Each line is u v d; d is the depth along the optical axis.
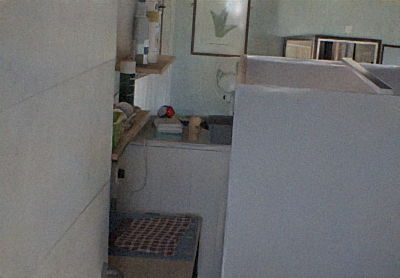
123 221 2.858
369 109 1.909
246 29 5.212
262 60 2.731
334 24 5.186
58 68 1.408
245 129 1.943
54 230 1.478
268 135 1.943
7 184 1.170
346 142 1.933
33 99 1.268
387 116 1.910
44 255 1.419
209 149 2.989
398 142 1.923
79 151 1.634
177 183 3.028
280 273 2.029
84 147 1.679
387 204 1.964
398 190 1.953
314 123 1.927
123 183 3.043
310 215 1.985
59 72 1.417
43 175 1.368
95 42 1.698
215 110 5.376
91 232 1.830
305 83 2.760
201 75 5.323
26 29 1.198
